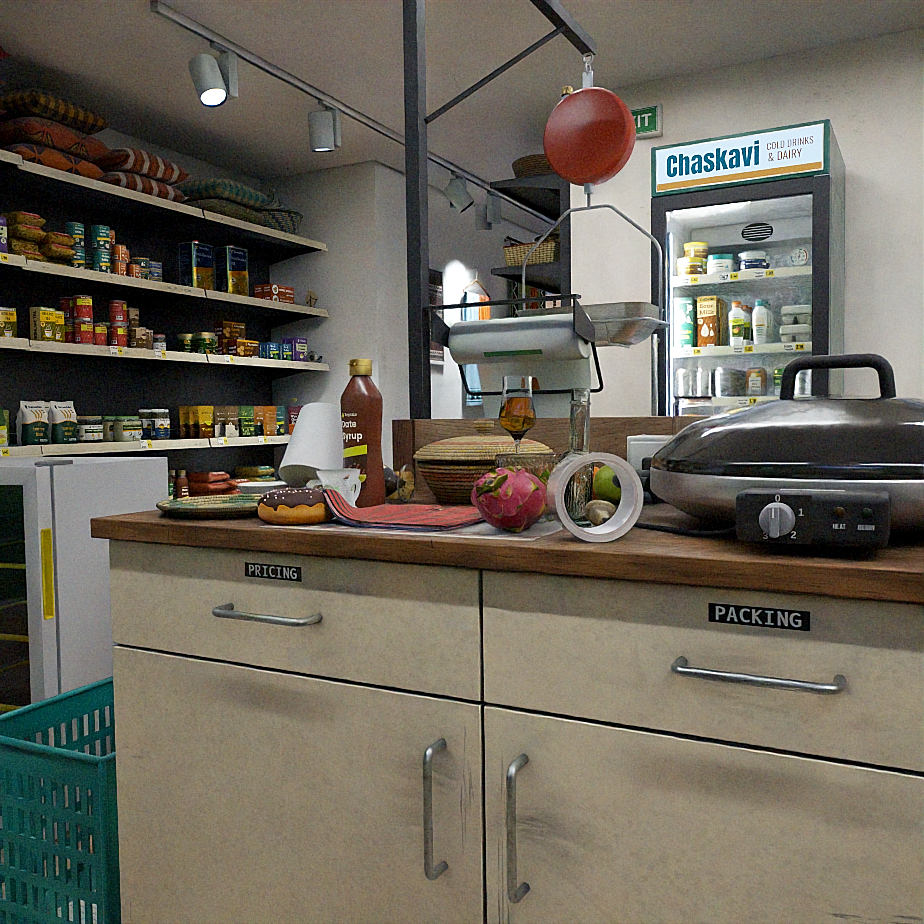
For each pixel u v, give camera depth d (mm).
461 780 958
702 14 3253
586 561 860
